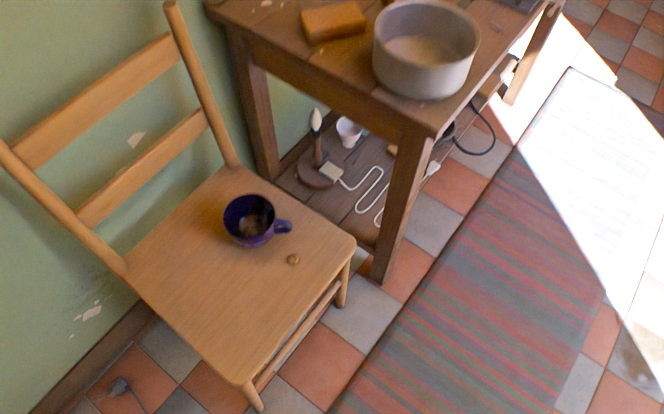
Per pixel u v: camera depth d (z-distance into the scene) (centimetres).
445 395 121.1
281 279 90.0
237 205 92.3
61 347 102.9
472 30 69.4
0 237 72.9
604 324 133.2
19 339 89.2
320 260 92.5
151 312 129.1
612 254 145.3
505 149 168.3
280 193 100.8
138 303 120.8
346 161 138.3
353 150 141.0
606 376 124.9
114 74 68.5
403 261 142.9
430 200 155.3
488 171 162.6
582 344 129.2
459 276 140.0
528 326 131.9
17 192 71.5
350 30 77.5
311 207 129.4
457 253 144.2
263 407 117.1
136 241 106.8
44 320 93.0
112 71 68.7
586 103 181.9
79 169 80.5
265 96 105.8
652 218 154.0
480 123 174.7
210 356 81.5
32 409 104.5
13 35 57.6
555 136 171.7
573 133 172.9
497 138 171.2
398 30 76.1
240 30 81.5
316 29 75.3
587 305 135.7
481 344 128.8
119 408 116.7
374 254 123.4
